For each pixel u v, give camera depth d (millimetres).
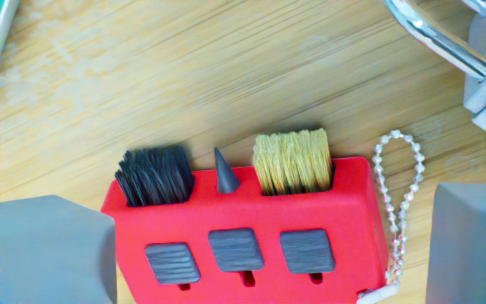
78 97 233
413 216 241
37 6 218
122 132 238
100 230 93
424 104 218
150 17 215
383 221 244
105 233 91
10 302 71
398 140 226
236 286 244
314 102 223
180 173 231
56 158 247
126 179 232
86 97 233
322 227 226
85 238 89
